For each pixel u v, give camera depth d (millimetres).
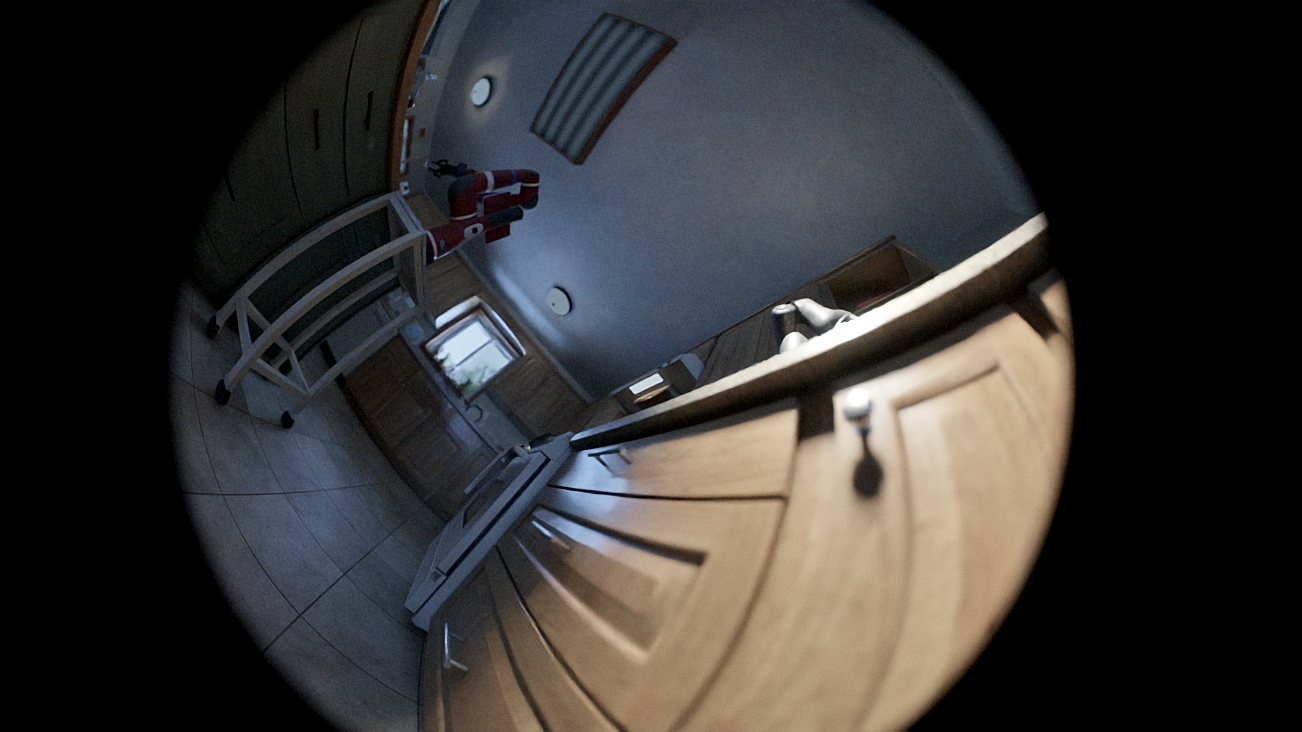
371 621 229
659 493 330
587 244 2123
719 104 883
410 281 866
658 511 299
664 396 1570
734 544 182
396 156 425
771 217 1235
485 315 3170
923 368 127
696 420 444
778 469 214
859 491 126
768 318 1226
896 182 571
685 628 136
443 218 2525
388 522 831
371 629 204
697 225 1544
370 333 1757
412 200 2311
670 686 91
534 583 318
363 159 331
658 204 1580
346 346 1565
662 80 892
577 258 2282
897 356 182
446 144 1960
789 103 662
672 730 54
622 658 135
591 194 1769
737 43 481
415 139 1764
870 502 112
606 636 168
